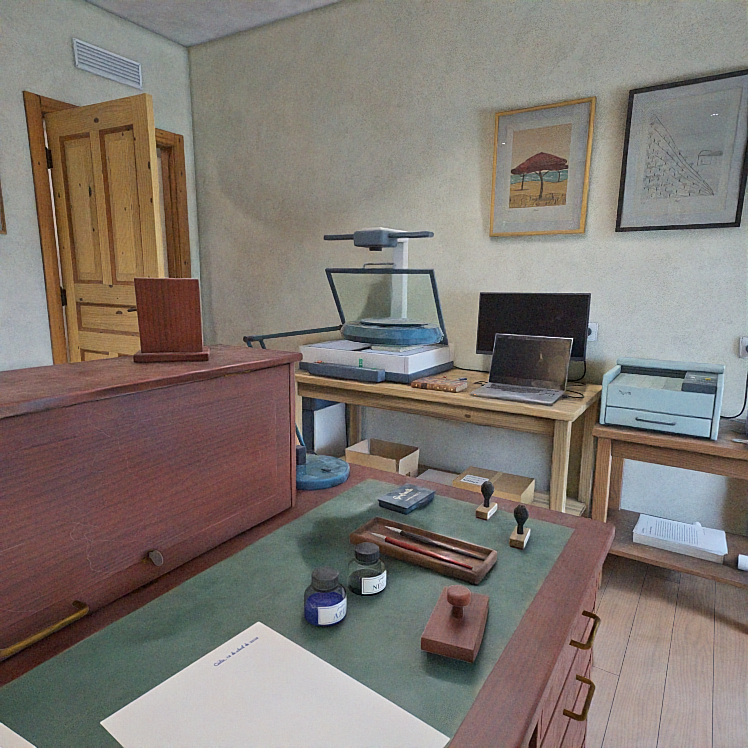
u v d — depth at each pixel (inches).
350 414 127.71
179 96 141.73
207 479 35.63
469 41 103.88
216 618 29.62
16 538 26.15
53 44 115.84
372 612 30.21
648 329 94.70
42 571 27.35
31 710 23.65
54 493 27.38
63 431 27.48
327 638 28.06
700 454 76.76
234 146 138.86
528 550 37.25
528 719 23.36
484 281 108.95
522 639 28.26
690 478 94.73
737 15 82.89
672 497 96.65
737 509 91.80
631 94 89.87
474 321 111.30
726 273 87.78
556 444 81.04
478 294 110.01
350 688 24.73
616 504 98.70
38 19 113.17
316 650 27.18
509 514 42.80
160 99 137.31
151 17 126.53
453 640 26.09
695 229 89.10
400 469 106.55
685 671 69.43
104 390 28.55
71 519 28.26
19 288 114.63
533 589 32.67
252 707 23.66
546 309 97.84
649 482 98.25
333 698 24.16
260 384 38.96
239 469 37.99
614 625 77.90
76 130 110.82
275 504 41.78
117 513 30.42
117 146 105.66
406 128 113.15
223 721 22.95
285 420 41.70
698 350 91.28
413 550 36.02
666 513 97.56
